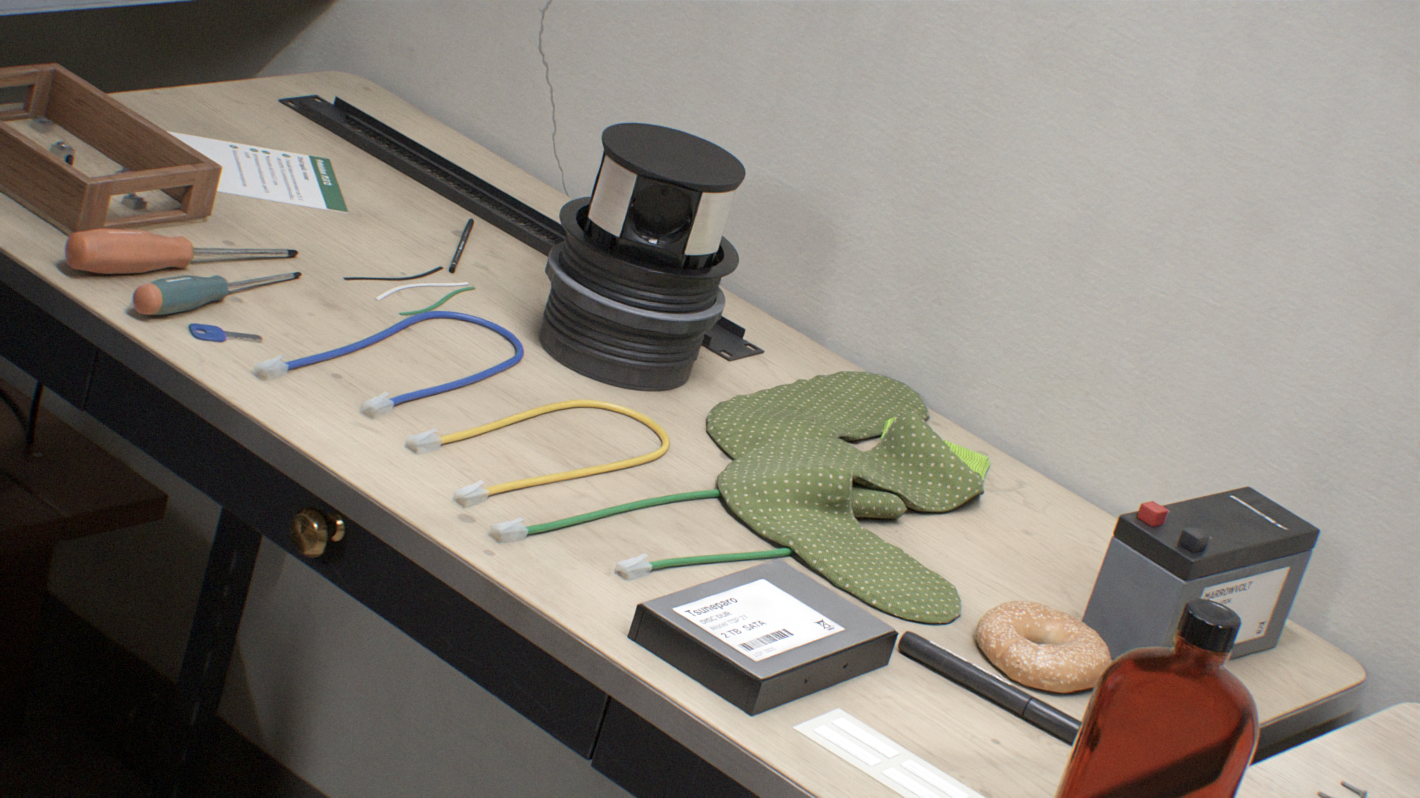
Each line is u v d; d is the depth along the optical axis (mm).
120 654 3377
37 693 3461
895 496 2523
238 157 2811
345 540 2437
